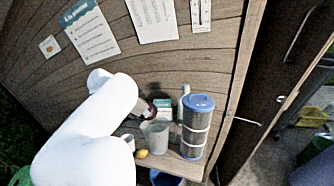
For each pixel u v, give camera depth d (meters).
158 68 0.490
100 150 0.107
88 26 0.418
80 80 0.883
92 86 0.290
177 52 0.344
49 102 1.397
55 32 0.514
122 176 0.109
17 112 2.247
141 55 0.473
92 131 0.177
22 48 0.714
